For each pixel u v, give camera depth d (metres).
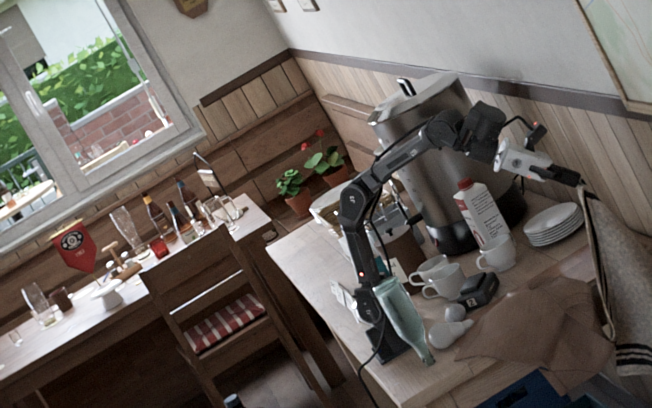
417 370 2.994
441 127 2.831
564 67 2.926
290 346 5.327
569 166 3.315
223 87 6.723
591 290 2.910
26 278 6.630
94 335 5.409
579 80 2.880
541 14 2.871
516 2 2.985
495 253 3.272
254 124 6.731
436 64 4.026
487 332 2.957
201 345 5.311
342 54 5.433
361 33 4.828
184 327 6.397
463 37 3.569
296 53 6.570
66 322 5.671
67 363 5.402
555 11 2.777
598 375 4.263
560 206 3.363
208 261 5.408
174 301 5.454
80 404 6.348
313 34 5.826
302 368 5.344
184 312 5.195
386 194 4.272
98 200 6.679
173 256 5.140
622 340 2.959
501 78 3.440
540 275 3.031
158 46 6.641
